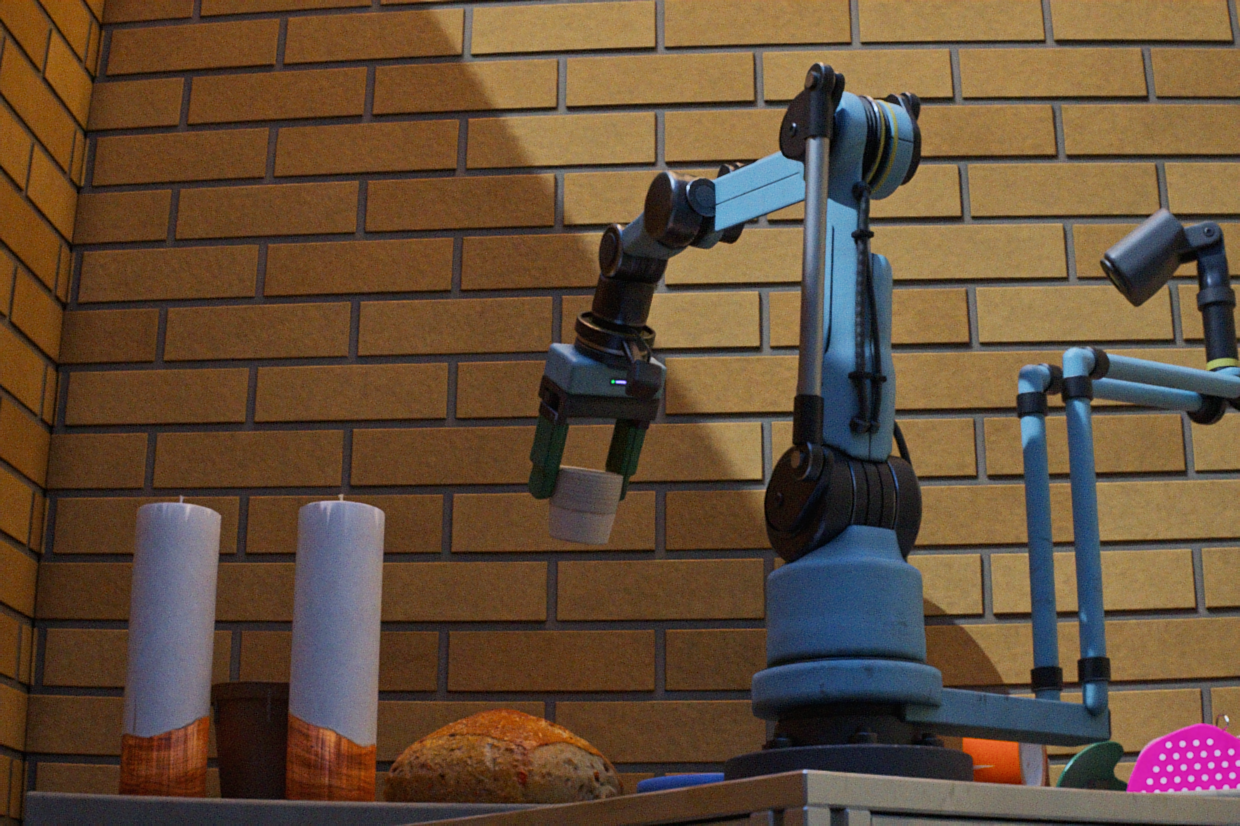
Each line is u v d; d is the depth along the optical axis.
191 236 2.064
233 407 1.994
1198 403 1.452
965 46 2.061
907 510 1.146
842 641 1.094
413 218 2.047
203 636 1.621
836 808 0.789
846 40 2.073
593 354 1.529
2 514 1.862
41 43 1.974
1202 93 2.018
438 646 1.896
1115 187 1.990
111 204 2.085
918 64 2.056
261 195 2.071
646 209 1.452
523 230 2.034
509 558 1.920
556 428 1.543
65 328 2.041
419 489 1.951
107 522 1.965
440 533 1.932
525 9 2.120
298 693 1.581
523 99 2.082
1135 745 1.802
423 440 1.963
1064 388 1.256
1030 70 2.043
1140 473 1.892
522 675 1.877
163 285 2.048
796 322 1.972
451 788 1.620
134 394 2.009
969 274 1.972
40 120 1.975
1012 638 1.848
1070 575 1.862
